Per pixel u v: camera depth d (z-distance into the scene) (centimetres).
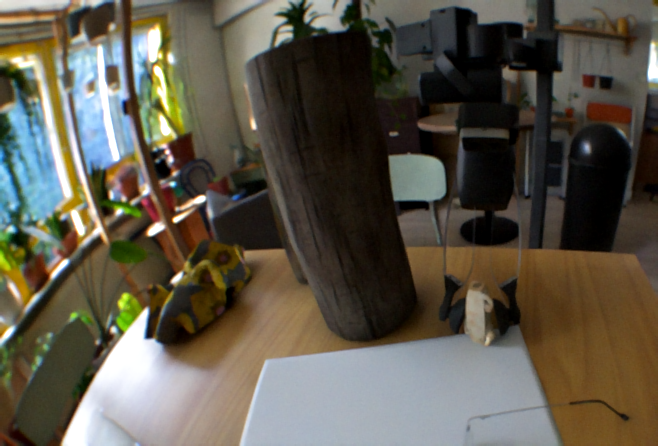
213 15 135.1
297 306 37.3
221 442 21.7
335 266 25.8
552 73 60.5
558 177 236.5
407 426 24.4
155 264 152.1
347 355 30.6
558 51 54.4
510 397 26.4
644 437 22.2
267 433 23.1
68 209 67.6
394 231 28.5
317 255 25.4
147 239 142.2
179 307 30.4
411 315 35.3
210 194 105.7
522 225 212.6
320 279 27.2
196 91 158.1
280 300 38.4
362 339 32.0
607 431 23.1
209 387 26.5
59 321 61.9
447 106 208.9
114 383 24.3
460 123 23.2
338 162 20.5
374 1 148.7
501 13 165.4
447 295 30.4
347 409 25.6
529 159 239.5
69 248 68.0
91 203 78.5
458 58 26.4
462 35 25.1
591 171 131.7
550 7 48.9
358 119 19.9
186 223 141.1
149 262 146.1
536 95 64.1
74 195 70.8
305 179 20.6
